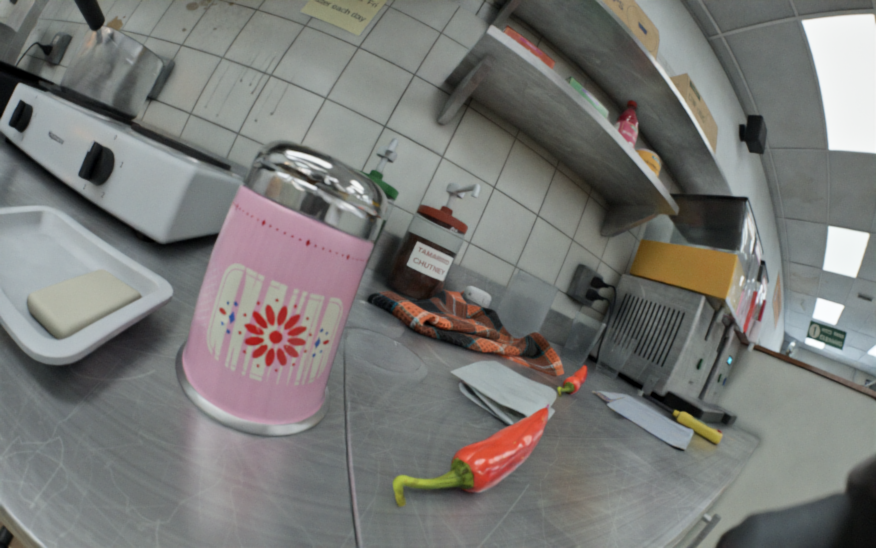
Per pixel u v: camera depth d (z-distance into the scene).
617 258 0.884
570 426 0.234
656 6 0.818
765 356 0.623
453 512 0.094
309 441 0.101
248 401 0.087
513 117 0.651
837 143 0.597
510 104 0.601
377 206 0.108
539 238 0.768
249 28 0.450
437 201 0.667
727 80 1.120
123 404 0.054
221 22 0.418
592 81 0.752
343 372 0.173
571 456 0.175
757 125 1.040
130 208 0.147
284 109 0.526
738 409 0.649
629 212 0.751
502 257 0.743
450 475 0.105
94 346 0.051
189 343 0.089
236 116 0.493
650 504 0.125
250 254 0.085
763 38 0.644
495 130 0.679
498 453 0.113
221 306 0.084
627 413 0.334
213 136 0.483
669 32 0.862
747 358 0.697
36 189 0.076
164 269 0.152
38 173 0.087
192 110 0.451
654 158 0.657
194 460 0.059
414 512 0.087
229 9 0.415
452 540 0.078
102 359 0.059
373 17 0.535
